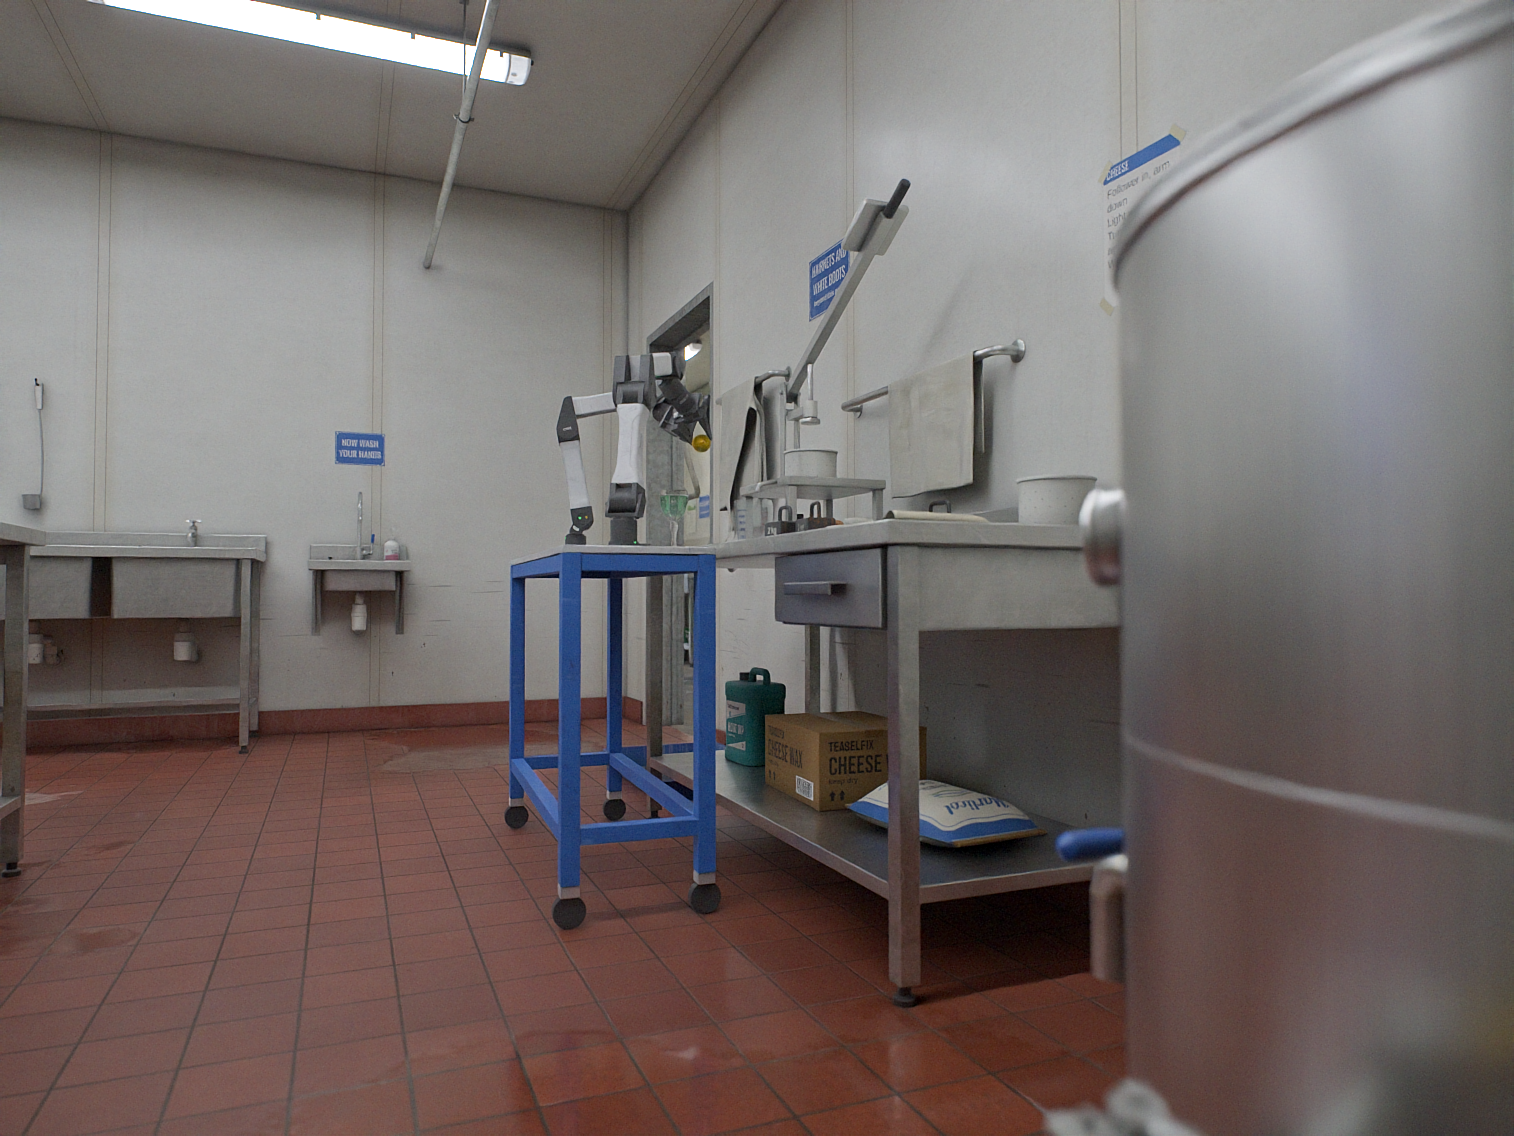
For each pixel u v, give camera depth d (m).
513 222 5.448
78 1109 1.337
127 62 4.098
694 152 4.620
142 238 4.765
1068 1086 1.398
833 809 2.266
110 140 4.725
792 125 3.602
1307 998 0.444
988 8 2.503
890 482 2.929
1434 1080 0.395
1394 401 0.412
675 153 4.889
